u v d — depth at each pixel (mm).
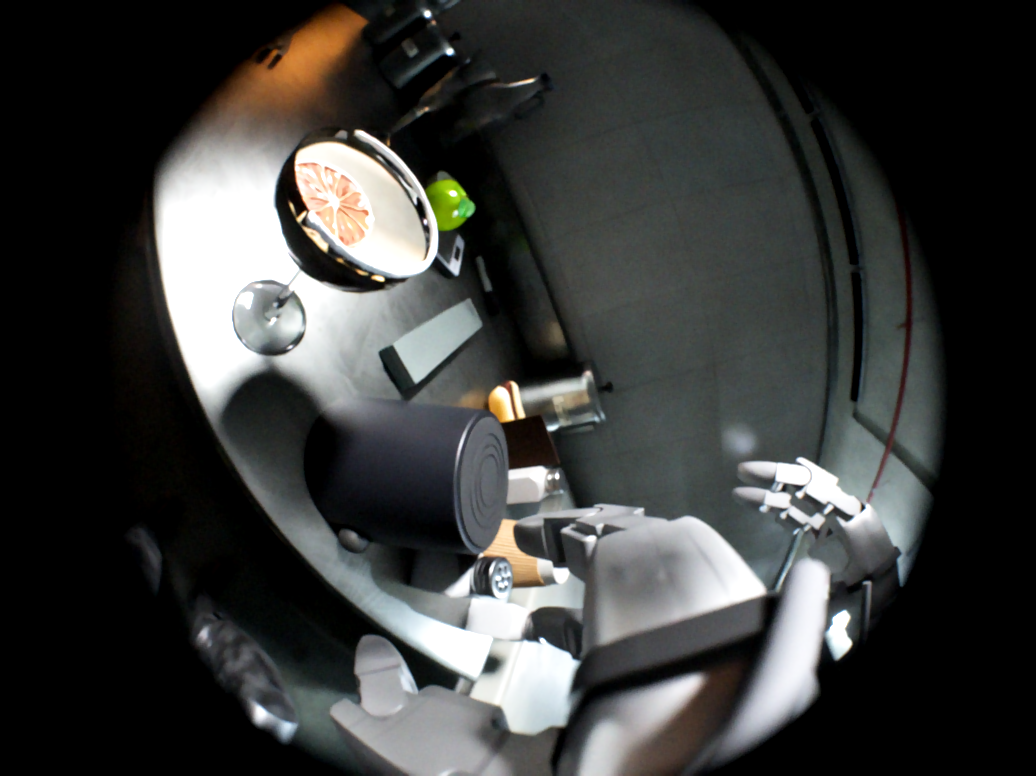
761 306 485
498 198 540
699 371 595
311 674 461
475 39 365
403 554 224
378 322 274
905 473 798
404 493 152
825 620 70
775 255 427
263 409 147
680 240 494
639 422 696
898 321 812
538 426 320
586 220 537
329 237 77
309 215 69
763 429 591
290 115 157
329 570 155
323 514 166
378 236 111
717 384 592
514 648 321
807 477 122
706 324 548
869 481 1260
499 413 416
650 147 424
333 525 174
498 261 603
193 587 298
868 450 1306
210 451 456
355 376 234
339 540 163
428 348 306
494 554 284
